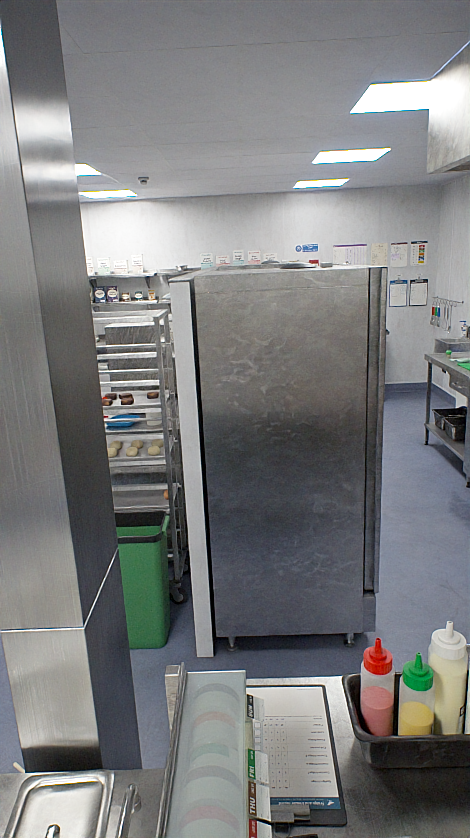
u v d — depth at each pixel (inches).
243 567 103.73
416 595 125.38
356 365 93.33
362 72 100.13
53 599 41.48
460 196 254.29
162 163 182.50
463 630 113.29
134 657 109.95
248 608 106.05
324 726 46.97
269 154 175.27
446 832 38.29
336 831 38.66
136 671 106.17
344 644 110.79
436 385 294.99
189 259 288.57
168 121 128.26
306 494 99.66
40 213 36.38
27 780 43.30
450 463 201.14
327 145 165.68
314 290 90.14
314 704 49.28
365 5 73.19
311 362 93.28
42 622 42.02
